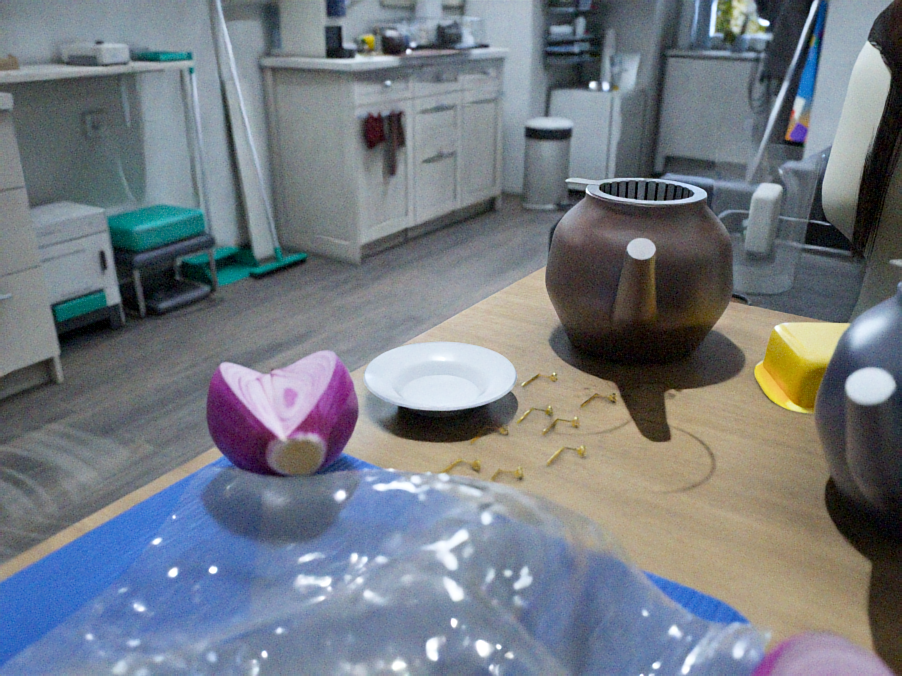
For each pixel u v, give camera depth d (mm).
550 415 444
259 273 3383
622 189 534
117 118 3001
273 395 373
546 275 526
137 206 3167
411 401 433
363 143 3441
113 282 2822
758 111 4448
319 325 2924
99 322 2900
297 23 3400
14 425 2215
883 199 607
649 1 4769
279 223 3822
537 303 612
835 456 340
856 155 632
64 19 2736
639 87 4913
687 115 5023
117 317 2871
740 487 379
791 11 3085
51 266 2606
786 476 387
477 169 4297
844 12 2795
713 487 379
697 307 476
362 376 490
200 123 3333
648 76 4929
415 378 476
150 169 3178
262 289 3290
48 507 1853
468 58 3934
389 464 397
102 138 2968
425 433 426
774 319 583
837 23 2819
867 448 276
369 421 437
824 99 2929
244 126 3329
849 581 316
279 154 3680
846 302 833
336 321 2962
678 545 338
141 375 2523
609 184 527
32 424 2221
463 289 3301
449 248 3854
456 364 482
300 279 3411
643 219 472
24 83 2672
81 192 2947
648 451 409
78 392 2408
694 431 429
